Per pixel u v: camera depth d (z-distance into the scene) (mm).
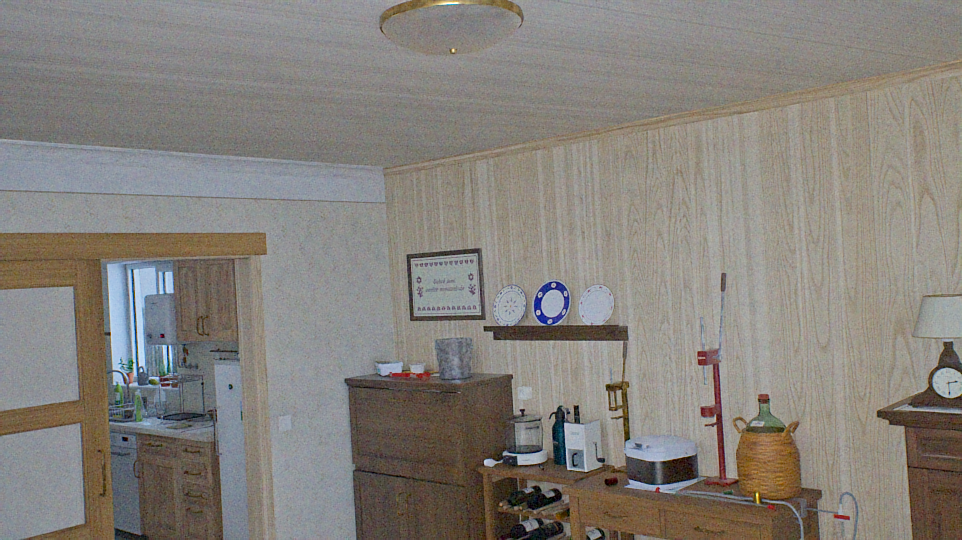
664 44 2874
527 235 4844
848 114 3703
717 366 4040
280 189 5011
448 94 3448
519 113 3941
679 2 2428
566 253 4675
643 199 4357
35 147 4004
